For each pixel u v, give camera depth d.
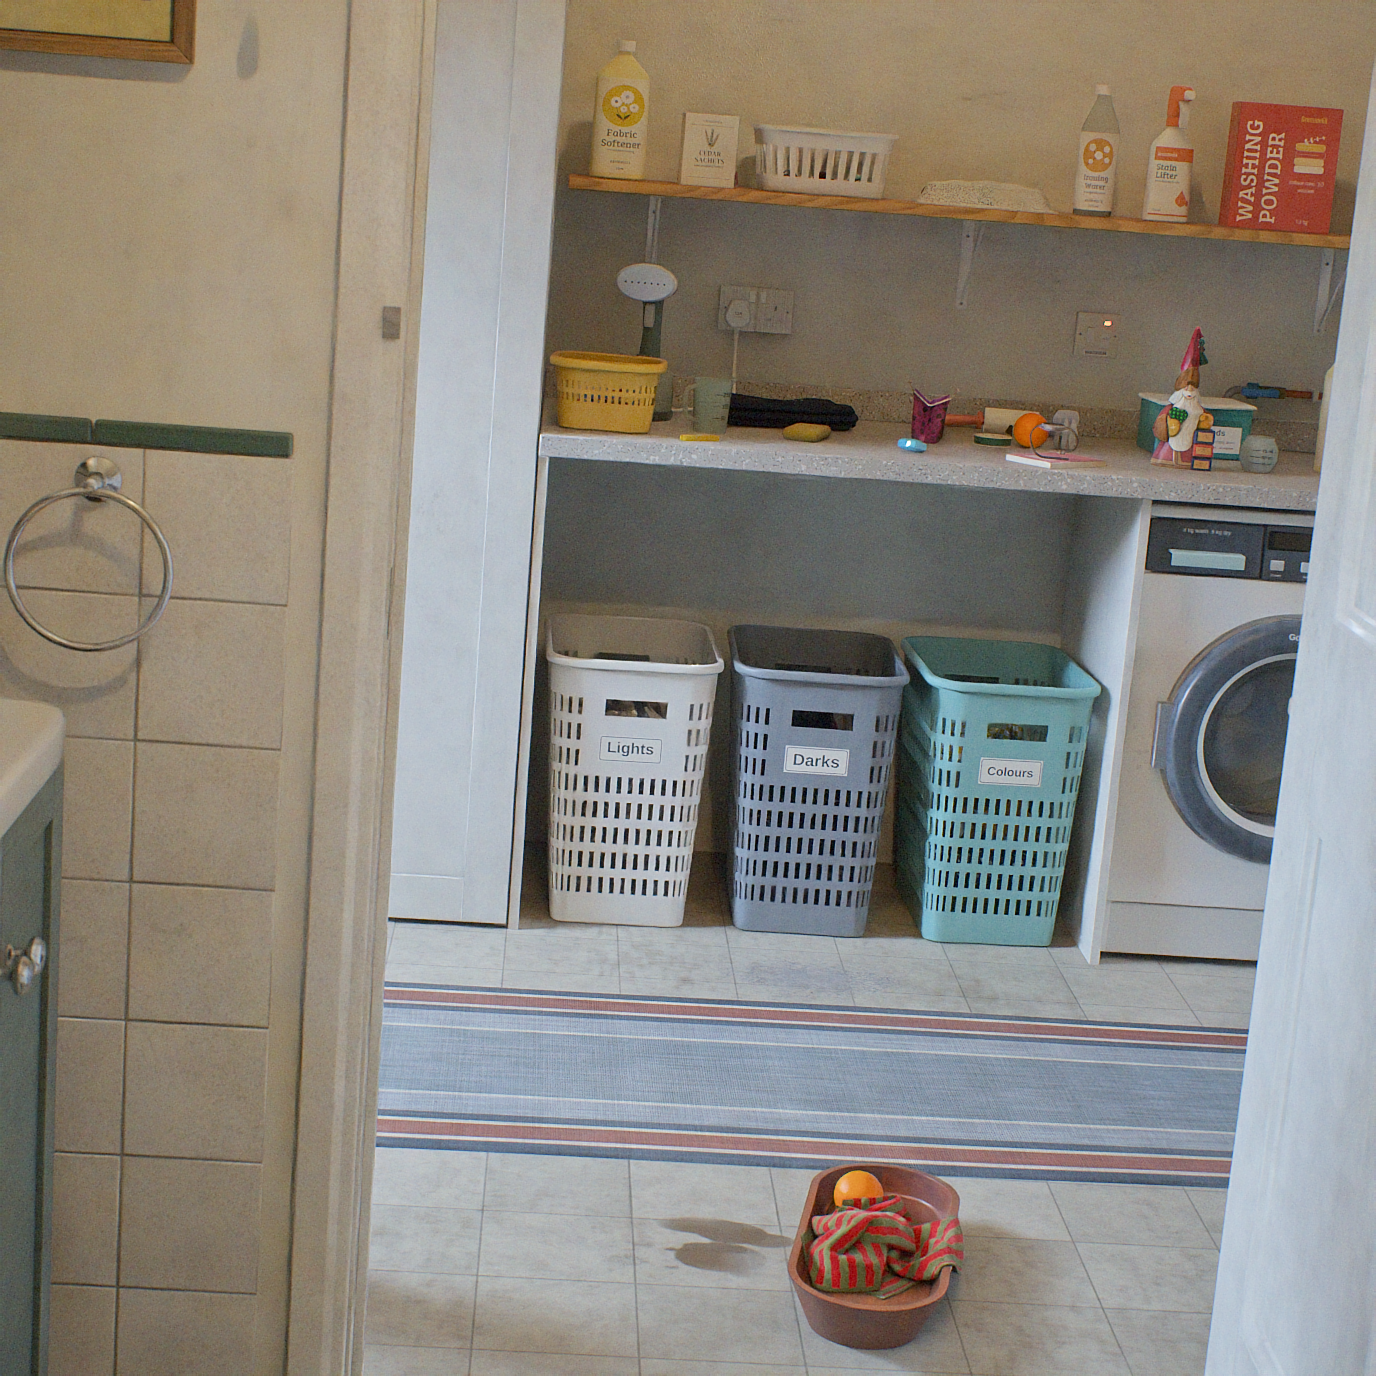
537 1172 3.591
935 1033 4.271
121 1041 2.745
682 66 4.920
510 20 4.315
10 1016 2.301
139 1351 2.821
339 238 2.584
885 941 4.754
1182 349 5.079
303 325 2.601
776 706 4.630
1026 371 5.074
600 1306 3.200
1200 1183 3.728
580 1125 3.760
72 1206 2.782
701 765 4.670
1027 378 5.077
